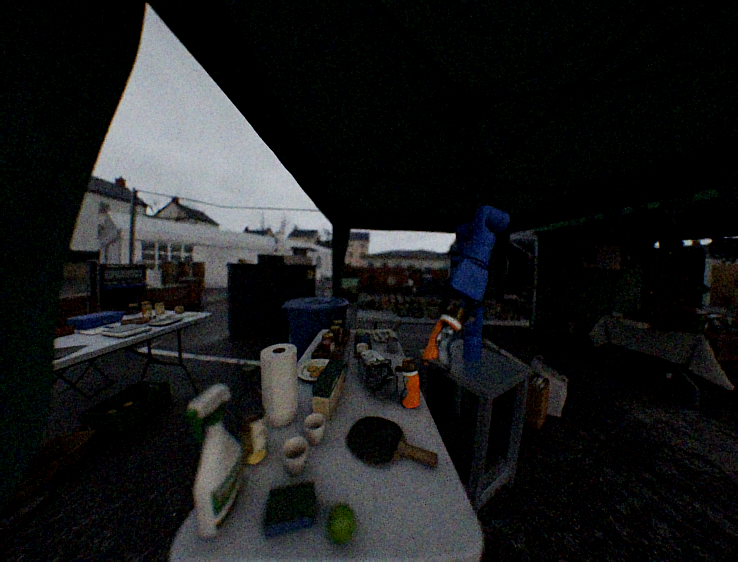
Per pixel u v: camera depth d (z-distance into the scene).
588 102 1.140
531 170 1.894
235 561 0.249
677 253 1.505
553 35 0.682
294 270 3.478
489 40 0.772
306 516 0.298
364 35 0.781
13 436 0.225
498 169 2.163
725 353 1.273
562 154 1.549
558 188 1.706
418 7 0.668
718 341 1.271
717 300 4.017
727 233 2.353
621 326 1.802
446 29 0.759
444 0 0.622
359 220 3.112
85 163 0.284
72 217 0.276
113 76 0.310
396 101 1.235
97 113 0.293
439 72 1.187
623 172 1.468
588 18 0.603
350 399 0.674
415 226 3.184
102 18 0.296
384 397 0.691
